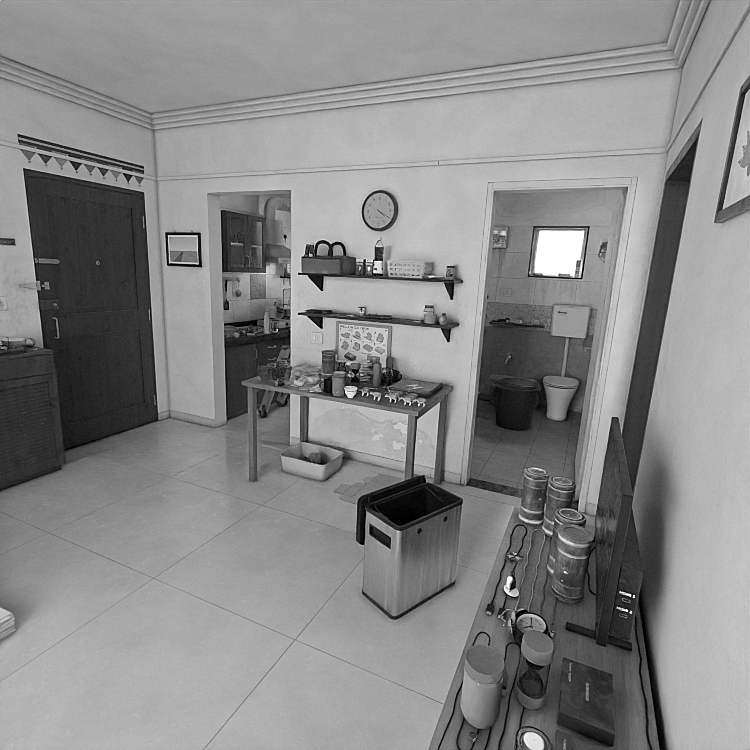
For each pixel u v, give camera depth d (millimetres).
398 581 2040
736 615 749
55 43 2736
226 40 2605
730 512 841
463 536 2771
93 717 1574
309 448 3752
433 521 2117
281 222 5536
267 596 2191
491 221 3052
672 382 1531
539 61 2668
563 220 5214
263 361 5017
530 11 2189
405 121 3150
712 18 1778
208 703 1643
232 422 4602
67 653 1824
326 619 2063
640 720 1057
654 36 2360
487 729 1020
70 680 1708
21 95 3152
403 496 2297
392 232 3332
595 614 1388
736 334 952
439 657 1886
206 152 3895
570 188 2812
